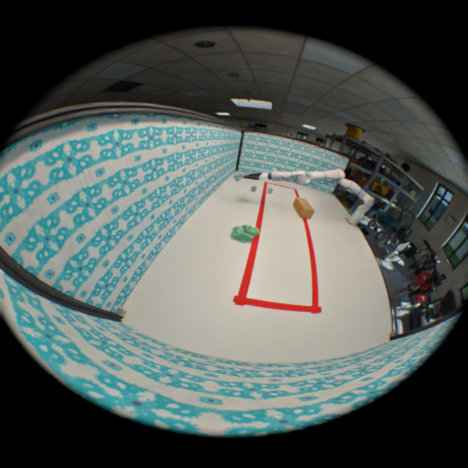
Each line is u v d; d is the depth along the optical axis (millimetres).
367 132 1774
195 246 641
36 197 75
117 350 102
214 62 461
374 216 2747
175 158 459
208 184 922
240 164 1562
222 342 325
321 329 354
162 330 328
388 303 386
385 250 1789
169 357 175
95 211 231
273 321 396
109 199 262
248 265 588
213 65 546
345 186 782
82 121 82
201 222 781
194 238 680
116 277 336
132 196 339
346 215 1104
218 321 387
